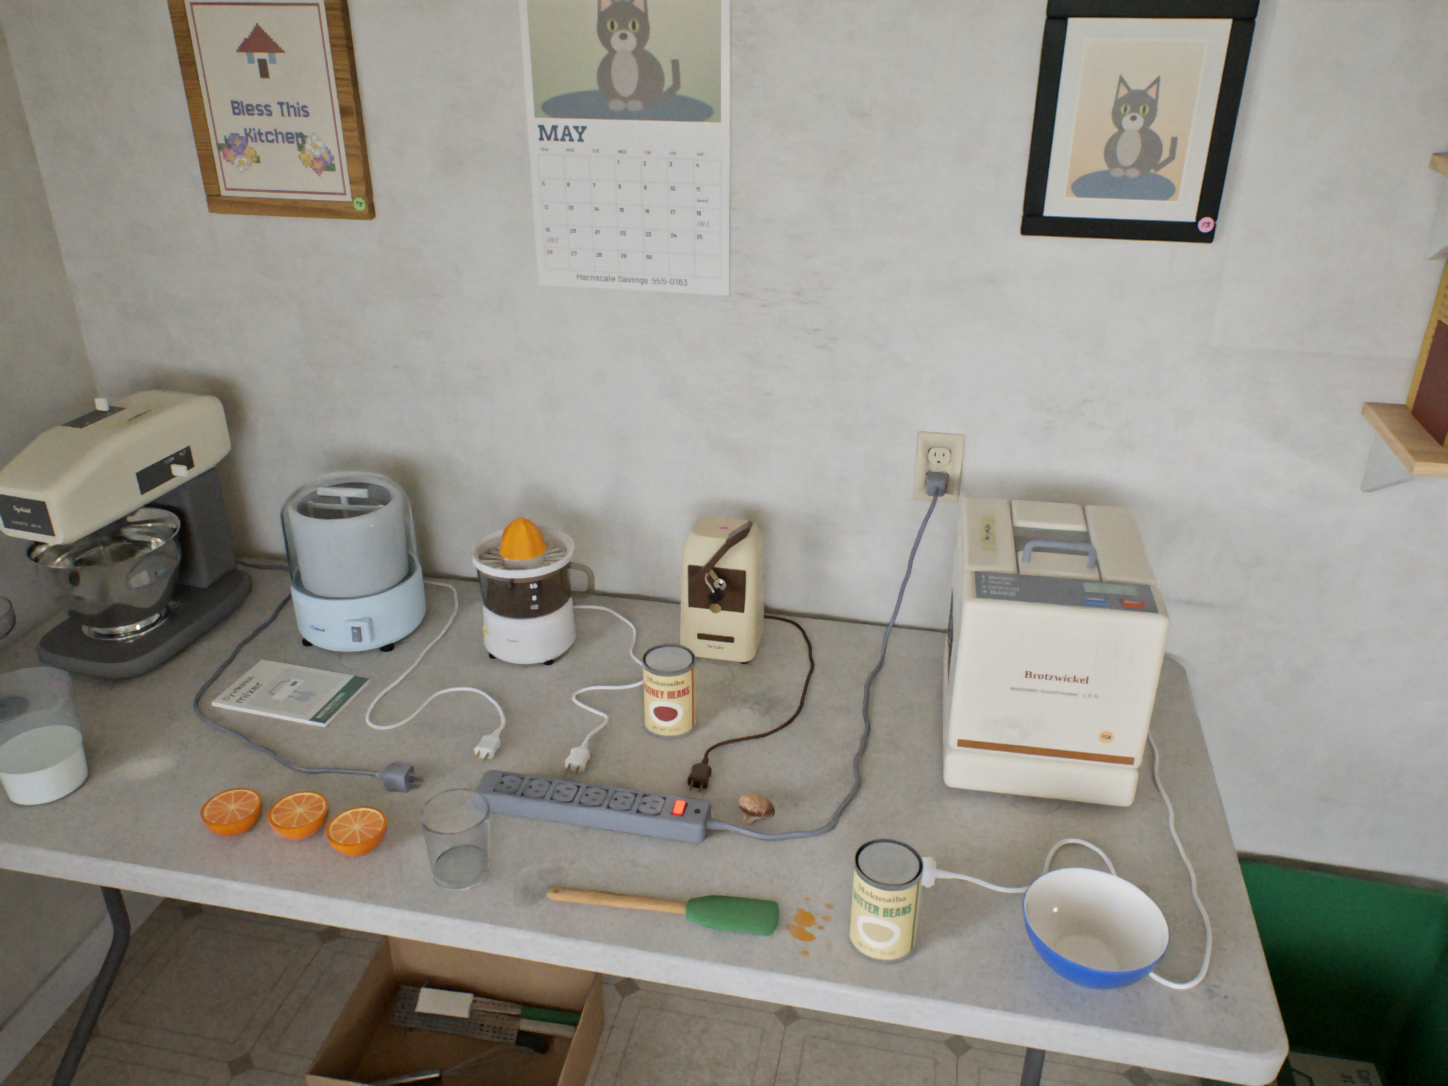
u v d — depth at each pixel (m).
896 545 1.833
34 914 2.007
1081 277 1.591
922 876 1.336
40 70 1.785
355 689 1.702
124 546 1.761
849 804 1.478
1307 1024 1.989
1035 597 1.368
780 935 1.279
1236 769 1.881
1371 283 1.516
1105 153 1.498
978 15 1.475
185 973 2.167
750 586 1.715
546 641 1.750
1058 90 1.474
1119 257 1.568
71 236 1.905
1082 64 1.458
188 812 1.465
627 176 1.660
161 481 1.746
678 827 1.405
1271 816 1.906
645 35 1.569
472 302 1.803
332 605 1.750
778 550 1.883
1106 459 1.697
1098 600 1.356
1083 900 1.280
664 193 1.659
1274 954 1.955
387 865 1.379
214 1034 2.044
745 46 1.551
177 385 1.991
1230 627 1.773
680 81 1.586
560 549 1.788
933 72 1.516
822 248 1.649
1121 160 1.497
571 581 1.997
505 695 1.699
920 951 1.258
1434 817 1.843
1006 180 1.556
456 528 1.999
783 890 1.341
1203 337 1.591
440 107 1.677
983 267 1.613
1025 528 1.558
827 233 1.638
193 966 2.182
